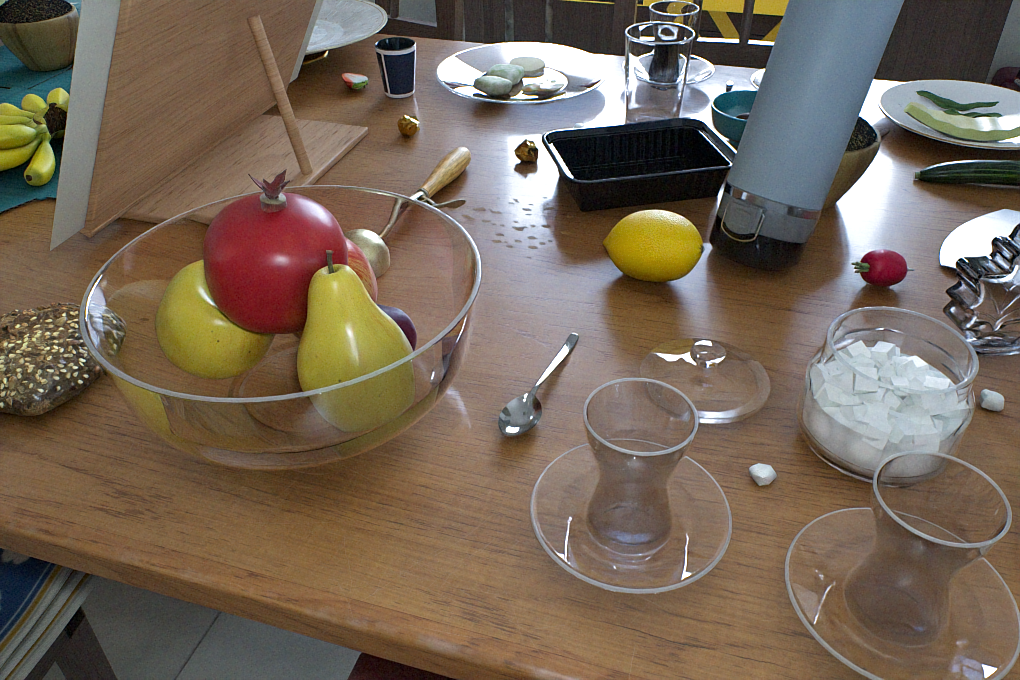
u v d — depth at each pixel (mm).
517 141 914
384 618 441
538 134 928
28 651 764
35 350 566
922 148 889
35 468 530
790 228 672
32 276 708
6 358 562
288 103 800
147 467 530
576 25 2673
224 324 525
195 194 806
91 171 693
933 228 756
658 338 631
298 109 992
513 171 856
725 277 696
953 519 408
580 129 842
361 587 456
